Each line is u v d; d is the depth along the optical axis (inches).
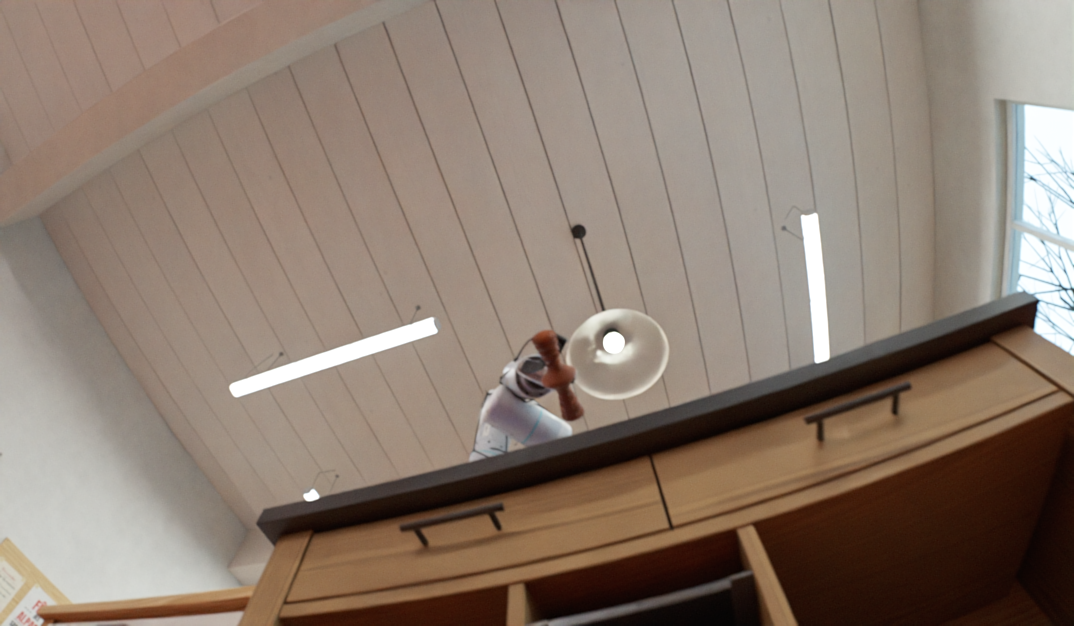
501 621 24.45
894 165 112.48
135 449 131.86
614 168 113.87
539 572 23.04
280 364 136.71
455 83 105.59
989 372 23.11
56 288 117.87
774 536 22.06
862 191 115.58
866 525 22.09
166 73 86.88
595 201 117.29
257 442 149.26
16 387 99.78
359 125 109.23
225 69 87.49
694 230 120.32
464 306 128.94
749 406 26.69
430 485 28.92
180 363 136.87
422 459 151.00
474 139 111.05
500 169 114.03
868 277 125.70
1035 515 22.89
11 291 103.67
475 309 129.34
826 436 24.17
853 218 118.74
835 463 22.49
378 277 125.51
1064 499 22.13
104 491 117.04
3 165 105.76
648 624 21.17
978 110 90.25
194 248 121.31
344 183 114.93
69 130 90.16
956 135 100.02
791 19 98.68
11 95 100.46
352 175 114.18
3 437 93.13
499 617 24.29
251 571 151.40
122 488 123.14
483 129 110.04
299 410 143.54
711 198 116.89
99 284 125.35
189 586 133.89
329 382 139.14
